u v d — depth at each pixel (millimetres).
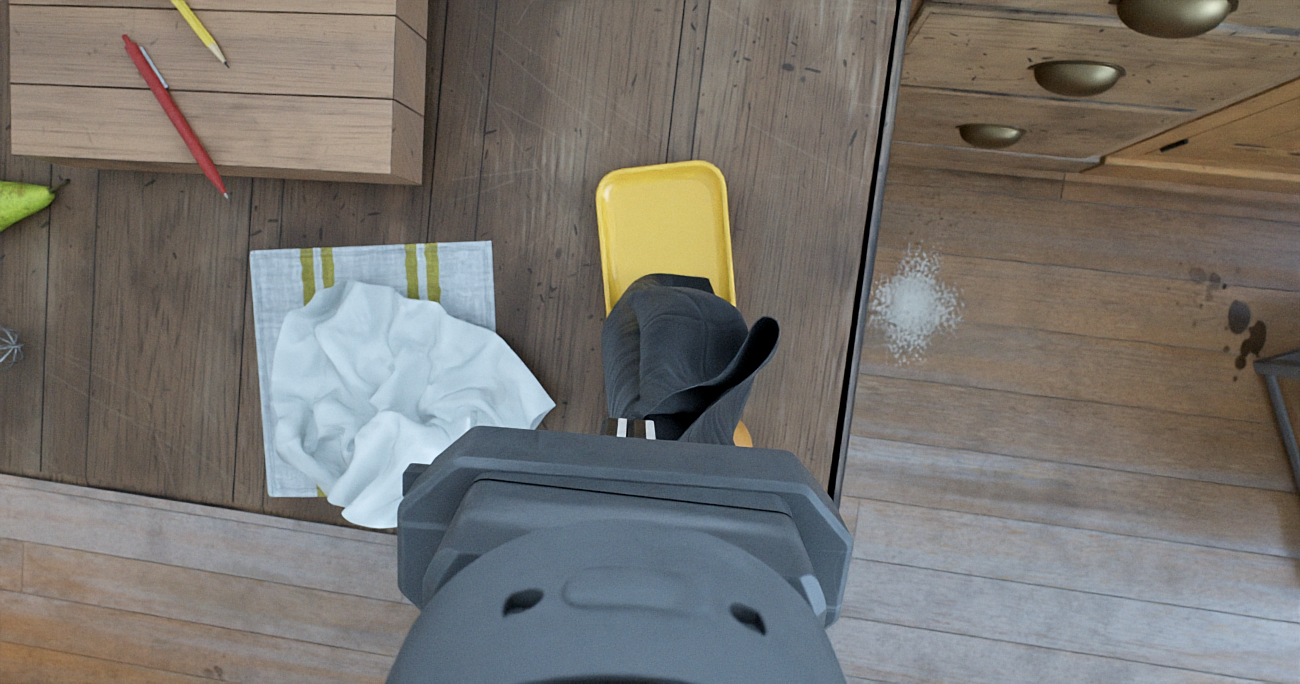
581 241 622
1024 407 1425
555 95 614
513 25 613
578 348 630
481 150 624
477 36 617
